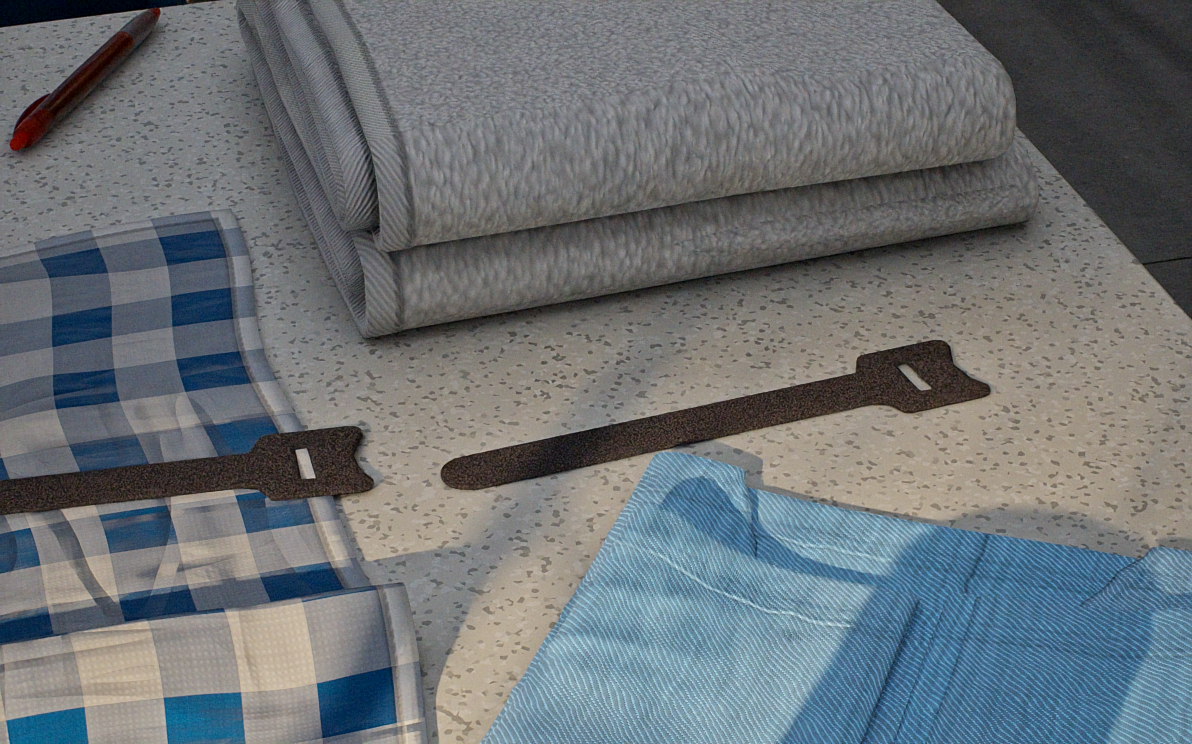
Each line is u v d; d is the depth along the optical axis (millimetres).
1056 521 880
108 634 796
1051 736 769
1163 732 762
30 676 784
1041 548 862
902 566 854
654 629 803
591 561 863
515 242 975
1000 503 889
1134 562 851
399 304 965
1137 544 868
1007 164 1033
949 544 865
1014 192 1032
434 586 852
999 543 865
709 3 1039
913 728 780
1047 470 906
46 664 787
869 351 973
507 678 812
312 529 876
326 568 857
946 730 773
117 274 1021
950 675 801
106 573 857
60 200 1079
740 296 1008
